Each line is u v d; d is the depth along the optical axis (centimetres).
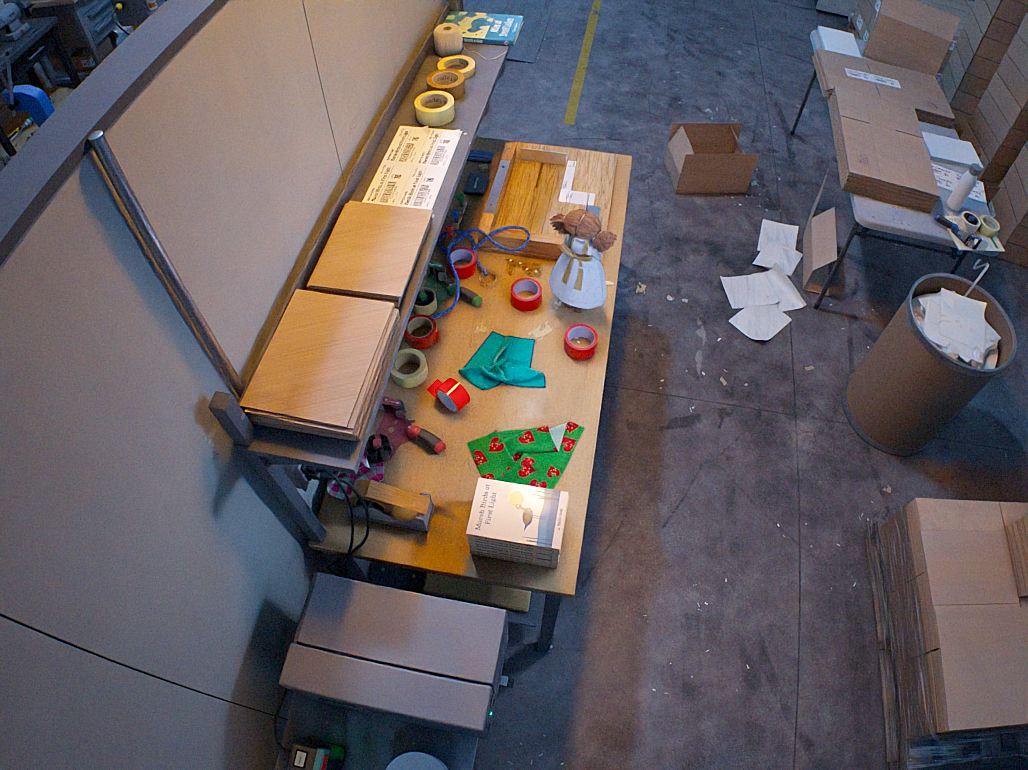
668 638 244.8
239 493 132.6
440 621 140.3
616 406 299.9
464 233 224.1
